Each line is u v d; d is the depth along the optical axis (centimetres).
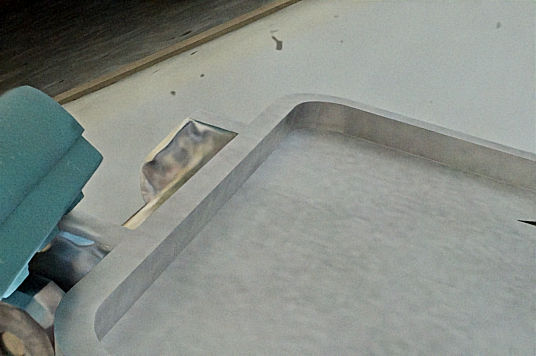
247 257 9.7
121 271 8.1
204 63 35.8
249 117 36.4
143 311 8.4
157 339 8.0
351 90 37.3
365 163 12.9
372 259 10.2
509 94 39.4
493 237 11.5
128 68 40.3
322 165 12.5
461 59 38.3
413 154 13.6
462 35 38.0
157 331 8.1
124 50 48.0
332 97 13.9
